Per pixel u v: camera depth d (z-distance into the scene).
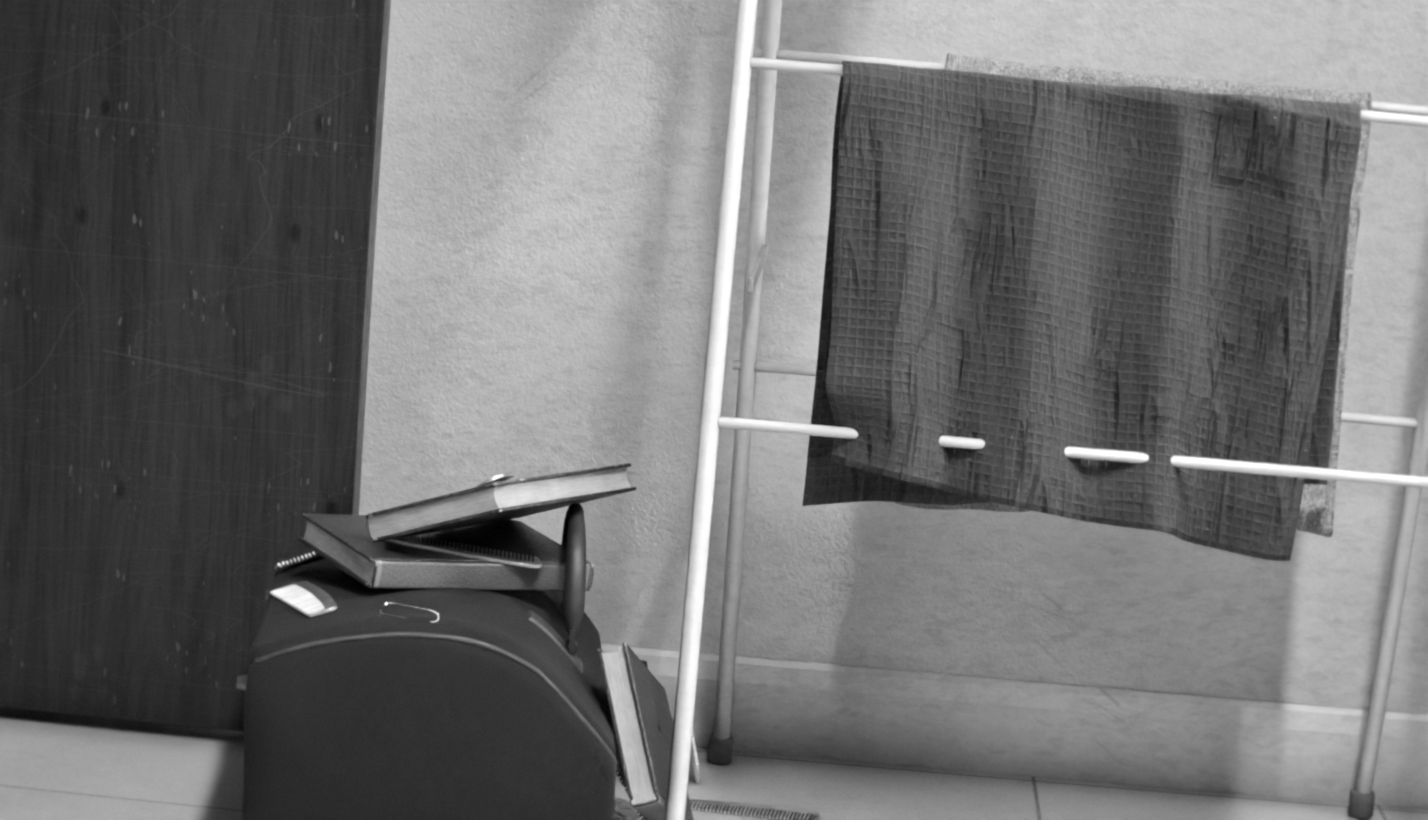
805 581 2.728
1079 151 2.275
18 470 2.604
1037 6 2.638
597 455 2.721
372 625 2.162
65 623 2.623
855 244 2.267
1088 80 2.442
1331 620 2.707
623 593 2.739
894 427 2.239
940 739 2.731
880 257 2.258
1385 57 2.628
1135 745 2.722
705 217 2.683
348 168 2.548
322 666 2.143
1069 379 2.262
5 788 2.447
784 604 2.732
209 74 2.542
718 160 2.675
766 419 2.707
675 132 2.673
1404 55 2.627
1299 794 2.721
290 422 2.584
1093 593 2.715
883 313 2.251
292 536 2.599
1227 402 2.291
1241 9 2.629
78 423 2.595
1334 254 2.271
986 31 2.644
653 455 2.718
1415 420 2.536
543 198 2.688
